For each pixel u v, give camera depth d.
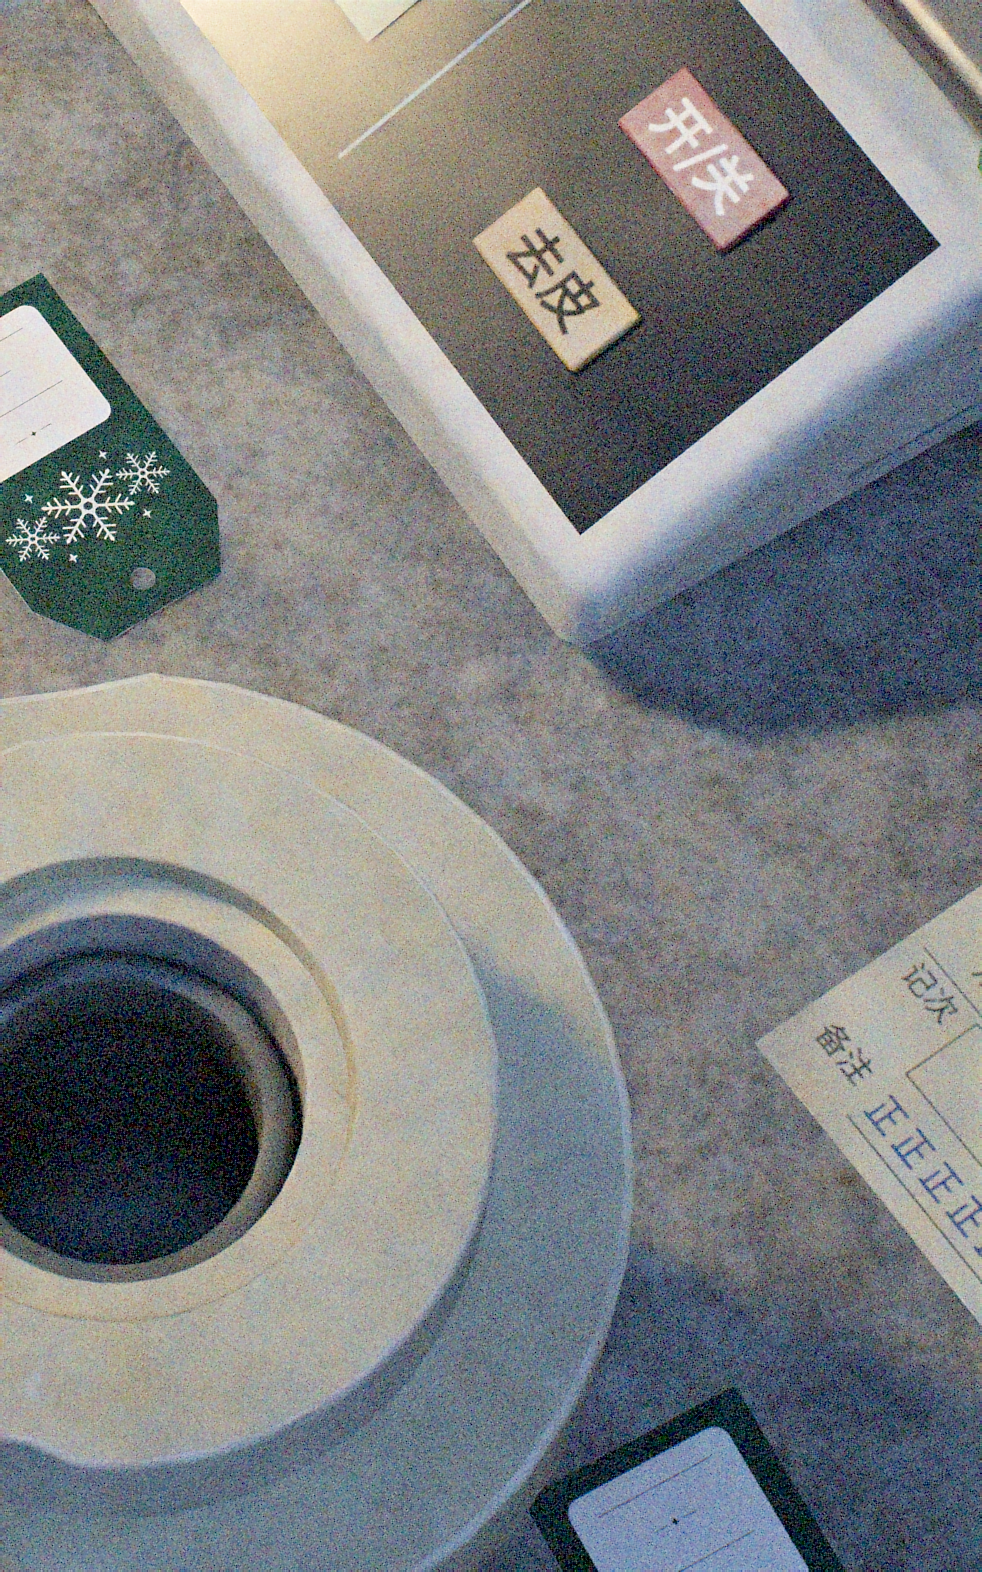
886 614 0.994
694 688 0.984
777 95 0.965
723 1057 0.941
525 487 0.964
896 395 0.953
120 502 1.007
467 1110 0.750
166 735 0.786
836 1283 0.916
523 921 0.799
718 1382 0.905
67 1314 0.738
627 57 0.980
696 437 0.952
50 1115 0.862
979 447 1.016
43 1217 0.886
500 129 0.988
